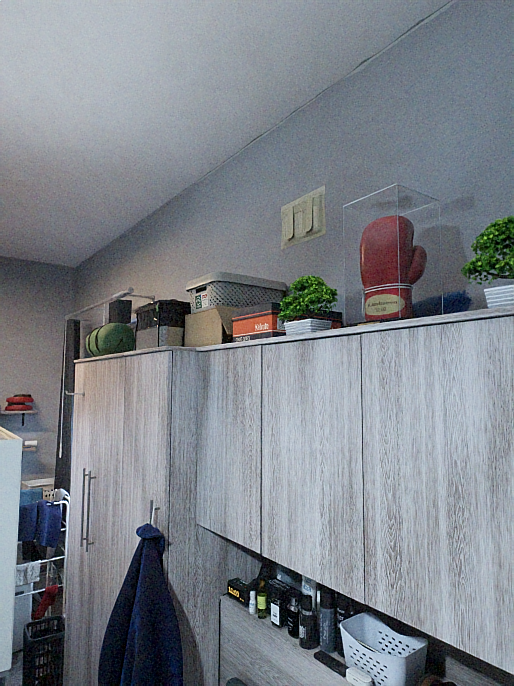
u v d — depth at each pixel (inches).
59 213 130.65
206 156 98.02
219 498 65.75
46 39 65.17
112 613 65.30
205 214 105.68
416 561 40.32
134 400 79.27
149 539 66.65
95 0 58.56
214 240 101.79
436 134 59.03
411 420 41.53
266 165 87.95
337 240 71.90
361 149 69.03
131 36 64.55
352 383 47.30
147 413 74.64
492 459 35.63
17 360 174.25
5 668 72.37
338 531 47.65
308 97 77.94
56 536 135.05
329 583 48.22
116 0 58.54
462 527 37.21
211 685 70.33
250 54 67.94
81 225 140.29
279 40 65.17
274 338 57.13
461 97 56.56
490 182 53.05
